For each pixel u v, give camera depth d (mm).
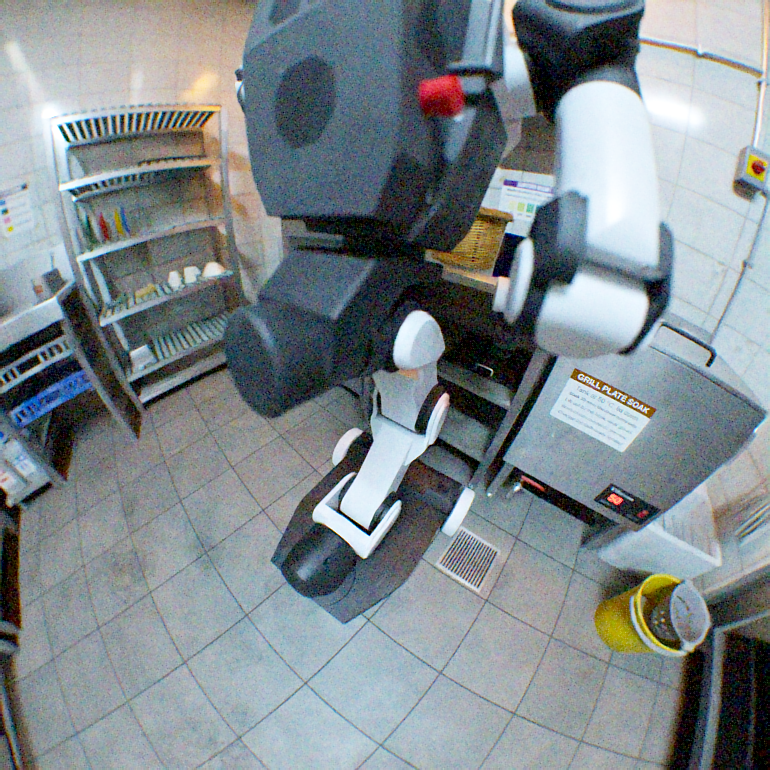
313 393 241
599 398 552
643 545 589
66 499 643
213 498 908
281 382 196
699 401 362
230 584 648
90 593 407
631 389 484
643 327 141
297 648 523
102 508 698
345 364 250
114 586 477
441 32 93
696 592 344
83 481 756
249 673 422
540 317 179
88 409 1116
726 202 321
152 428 1142
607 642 455
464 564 798
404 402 571
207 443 1136
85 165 566
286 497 976
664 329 530
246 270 1809
